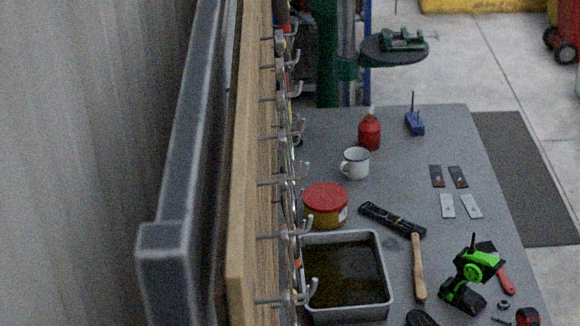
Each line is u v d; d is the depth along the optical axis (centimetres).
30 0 71.1
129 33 111.0
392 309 207.0
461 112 287.9
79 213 86.0
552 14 537.4
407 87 476.1
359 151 258.6
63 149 80.9
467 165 259.8
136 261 55.6
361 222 237.9
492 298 208.0
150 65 135.6
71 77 84.9
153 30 134.7
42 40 74.7
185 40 184.1
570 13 474.3
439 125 281.1
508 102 457.1
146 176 124.7
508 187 387.2
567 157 407.7
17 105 65.1
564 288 326.8
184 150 69.5
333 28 380.4
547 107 450.8
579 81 455.6
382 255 213.9
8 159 64.3
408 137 275.4
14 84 64.1
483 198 244.6
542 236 354.8
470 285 212.8
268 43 192.3
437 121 283.4
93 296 90.0
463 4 558.5
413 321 199.8
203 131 73.1
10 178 64.6
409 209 241.9
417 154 266.5
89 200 90.7
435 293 211.0
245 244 71.0
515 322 200.1
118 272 103.8
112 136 104.3
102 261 94.5
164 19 153.0
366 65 320.7
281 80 124.5
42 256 72.1
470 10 561.3
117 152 106.9
